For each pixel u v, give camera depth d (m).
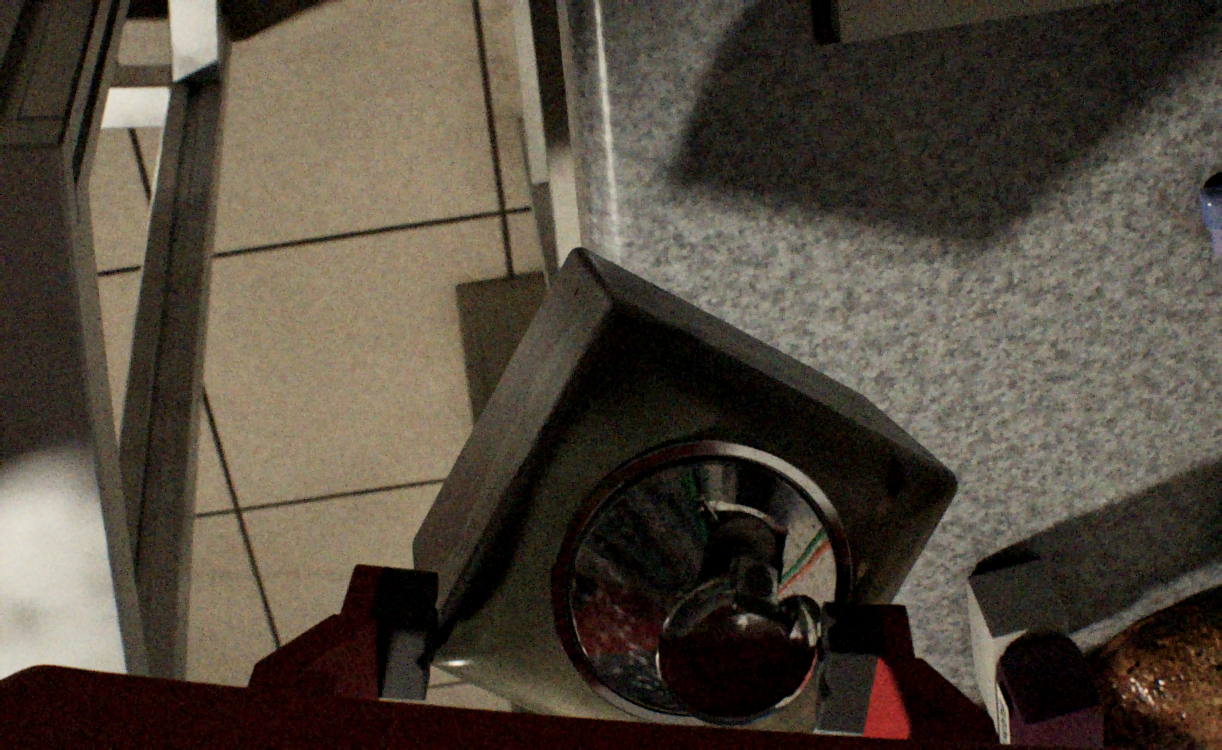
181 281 1.010
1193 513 0.496
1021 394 0.455
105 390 0.563
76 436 0.522
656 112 0.385
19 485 0.531
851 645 0.282
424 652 0.290
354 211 1.460
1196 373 0.460
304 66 1.366
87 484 0.534
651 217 0.403
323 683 0.263
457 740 0.242
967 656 0.521
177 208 1.087
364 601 0.285
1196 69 0.397
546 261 1.257
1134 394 0.462
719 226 0.407
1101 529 0.494
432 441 1.633
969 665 0.524
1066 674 0.458
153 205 1.075
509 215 1.486
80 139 0.507
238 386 1.559
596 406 0.292
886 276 0.424
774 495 0.293
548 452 0.296
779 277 0.419
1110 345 0.449
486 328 1.470
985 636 0.479
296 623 1.761
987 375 0.449
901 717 0.277
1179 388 0.463
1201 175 0.417
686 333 0.299
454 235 1.490
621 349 0.291
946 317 0.435
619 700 0.303
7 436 0.518
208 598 1.722
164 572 0.814
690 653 0.267
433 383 1.589
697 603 0.266
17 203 0.467
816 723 0.291
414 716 0.247
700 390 0.293
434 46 1.373
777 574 0.278
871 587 0.305
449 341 1.561
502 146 1.441
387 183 1.447
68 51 0.502
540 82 0.993
